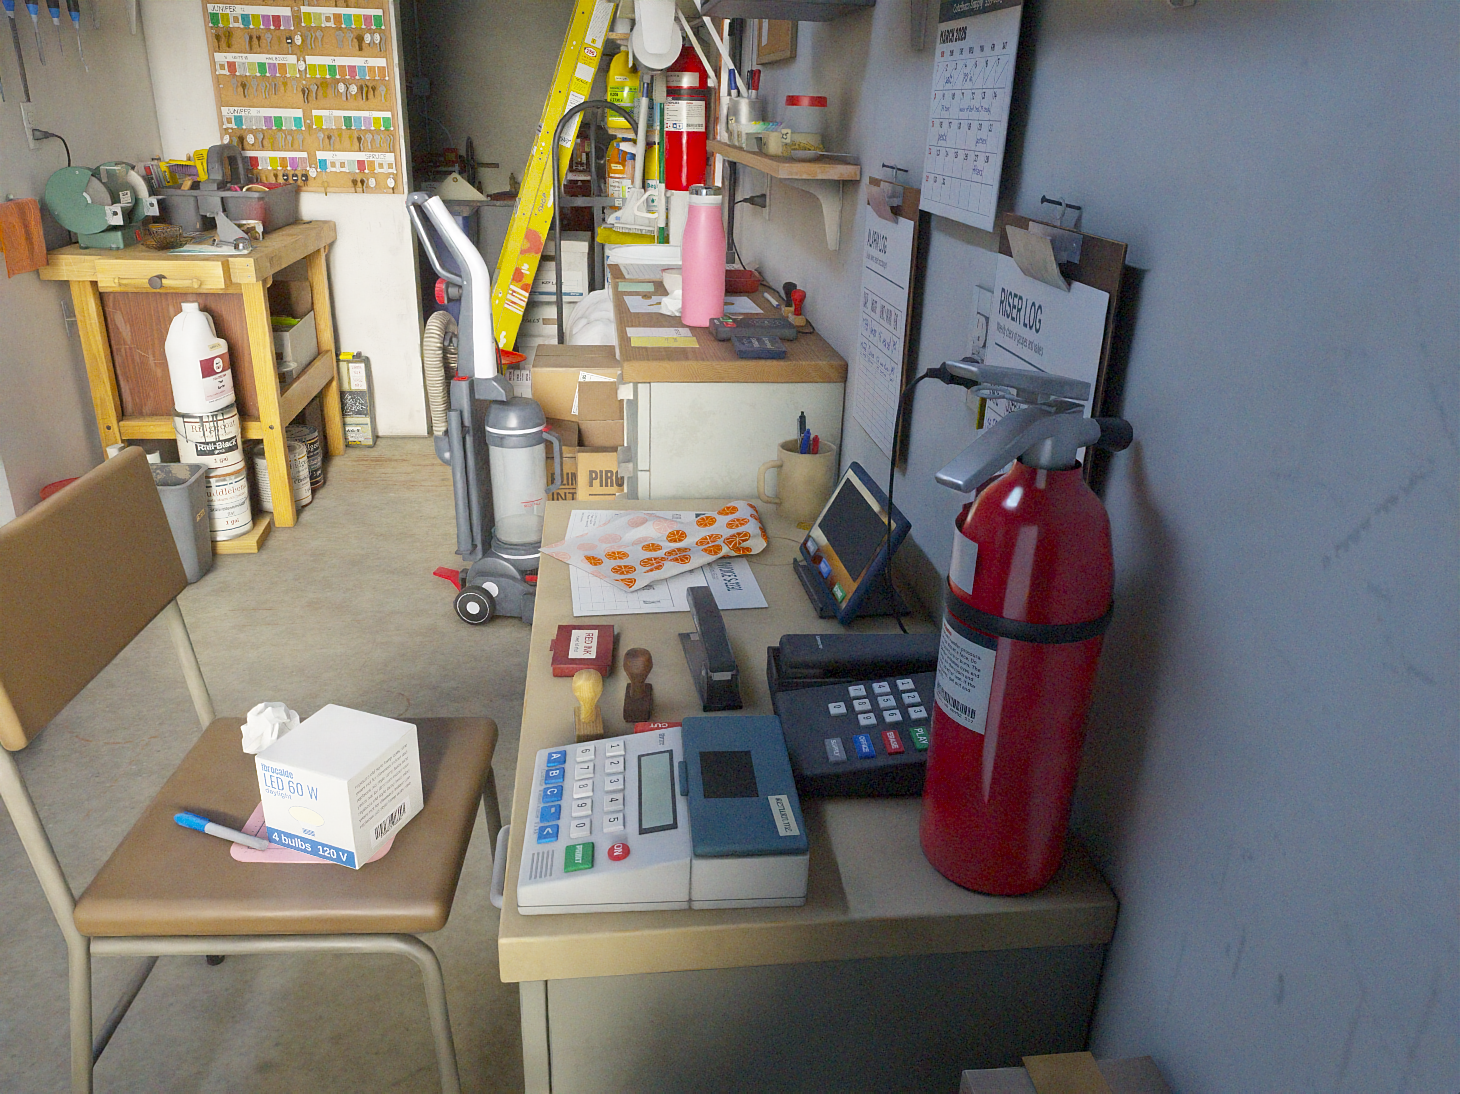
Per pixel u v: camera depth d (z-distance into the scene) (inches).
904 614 46.81
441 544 127.35
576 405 122.95
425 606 111.71
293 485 135.05
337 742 47.90
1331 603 21.29
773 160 59.62
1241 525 24.22
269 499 134.75
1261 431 23.43
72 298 120.78
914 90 48.06
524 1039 29.48
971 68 38.72
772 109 85.50
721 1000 29.73
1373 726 20.19
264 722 53.85
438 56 270.18
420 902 45.50
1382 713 19.95
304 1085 57.33
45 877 43.53
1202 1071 26.15
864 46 56.66
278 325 137.32
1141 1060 27.89
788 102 60.31
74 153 121.79
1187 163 26.17
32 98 112.80
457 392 102.27
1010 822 28.94
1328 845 21.49
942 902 29.76
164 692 94.09
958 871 30.11
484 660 101.39
